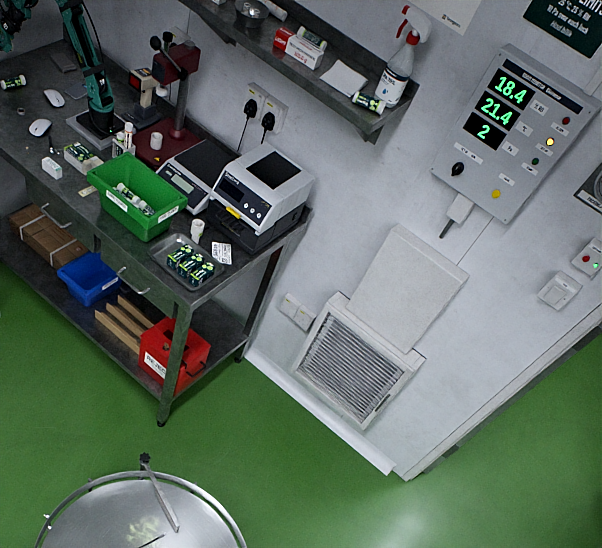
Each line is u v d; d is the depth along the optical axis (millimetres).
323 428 2852
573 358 3408
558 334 1851
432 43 1579
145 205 1954
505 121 1528
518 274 1816
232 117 2159
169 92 2282
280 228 2046
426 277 1974
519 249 1766
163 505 1833
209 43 2030
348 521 2646
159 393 2502
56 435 2569
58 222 2079
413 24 1489
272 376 2933
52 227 2719
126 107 2273
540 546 2777
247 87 2003
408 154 1810
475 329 2037
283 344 2773
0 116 2116
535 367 1971
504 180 1621
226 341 2699
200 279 1890
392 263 2029
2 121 2106
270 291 2605
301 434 2812
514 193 1625
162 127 2223
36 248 2708
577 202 1586
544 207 1648
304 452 2769
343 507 2674
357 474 2769
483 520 2783
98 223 1967
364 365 2378
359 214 2059
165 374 2334
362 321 2284
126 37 2254
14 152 2045
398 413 2549
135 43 2244
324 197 2111
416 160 1805
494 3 1436
